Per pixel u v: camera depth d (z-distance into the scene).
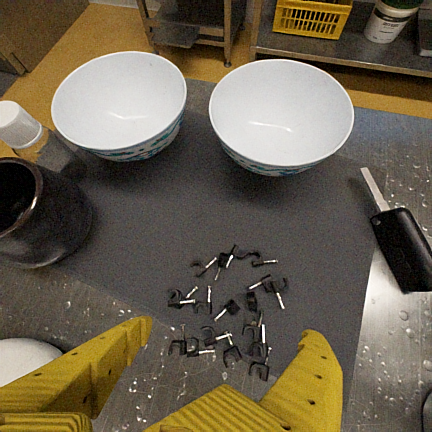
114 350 0.074
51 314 0.190
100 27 1.826
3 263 0.165
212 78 1.557
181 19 1.563
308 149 0.217
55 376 0.057
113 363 0.073
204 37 1.479
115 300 0.193
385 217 0.190
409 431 0.154
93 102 0.231
